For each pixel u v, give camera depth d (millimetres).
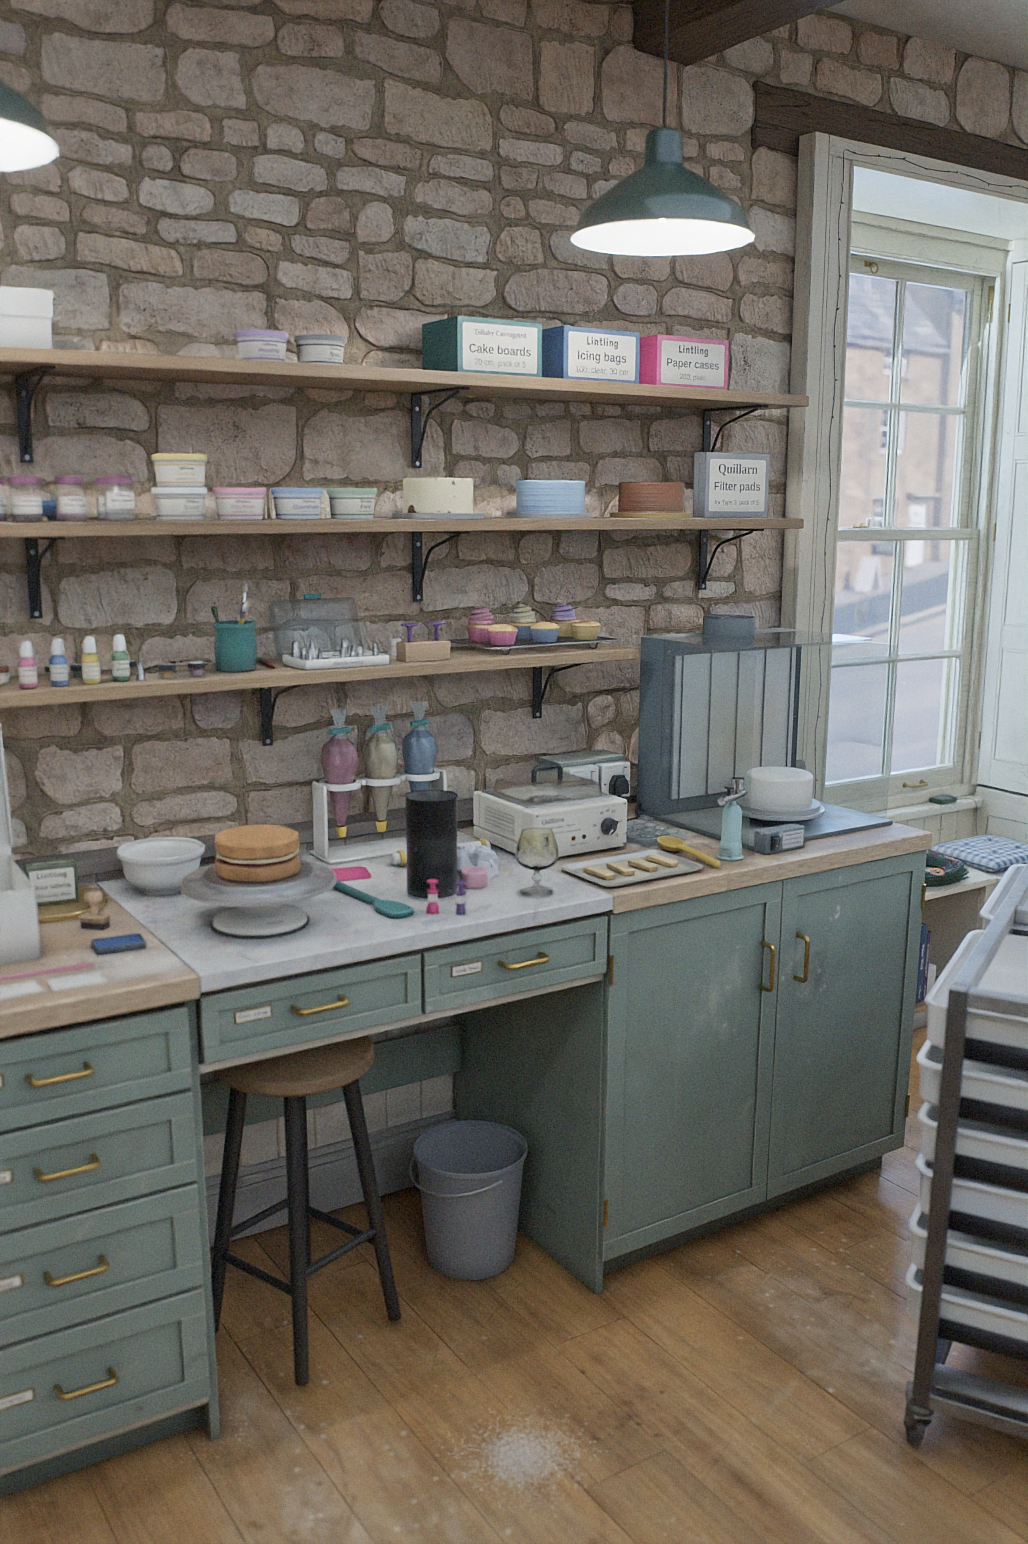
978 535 4559
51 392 2506
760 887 2799
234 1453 2288
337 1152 3082
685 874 2710
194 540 2715
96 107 2454
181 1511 2148
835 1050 3037
